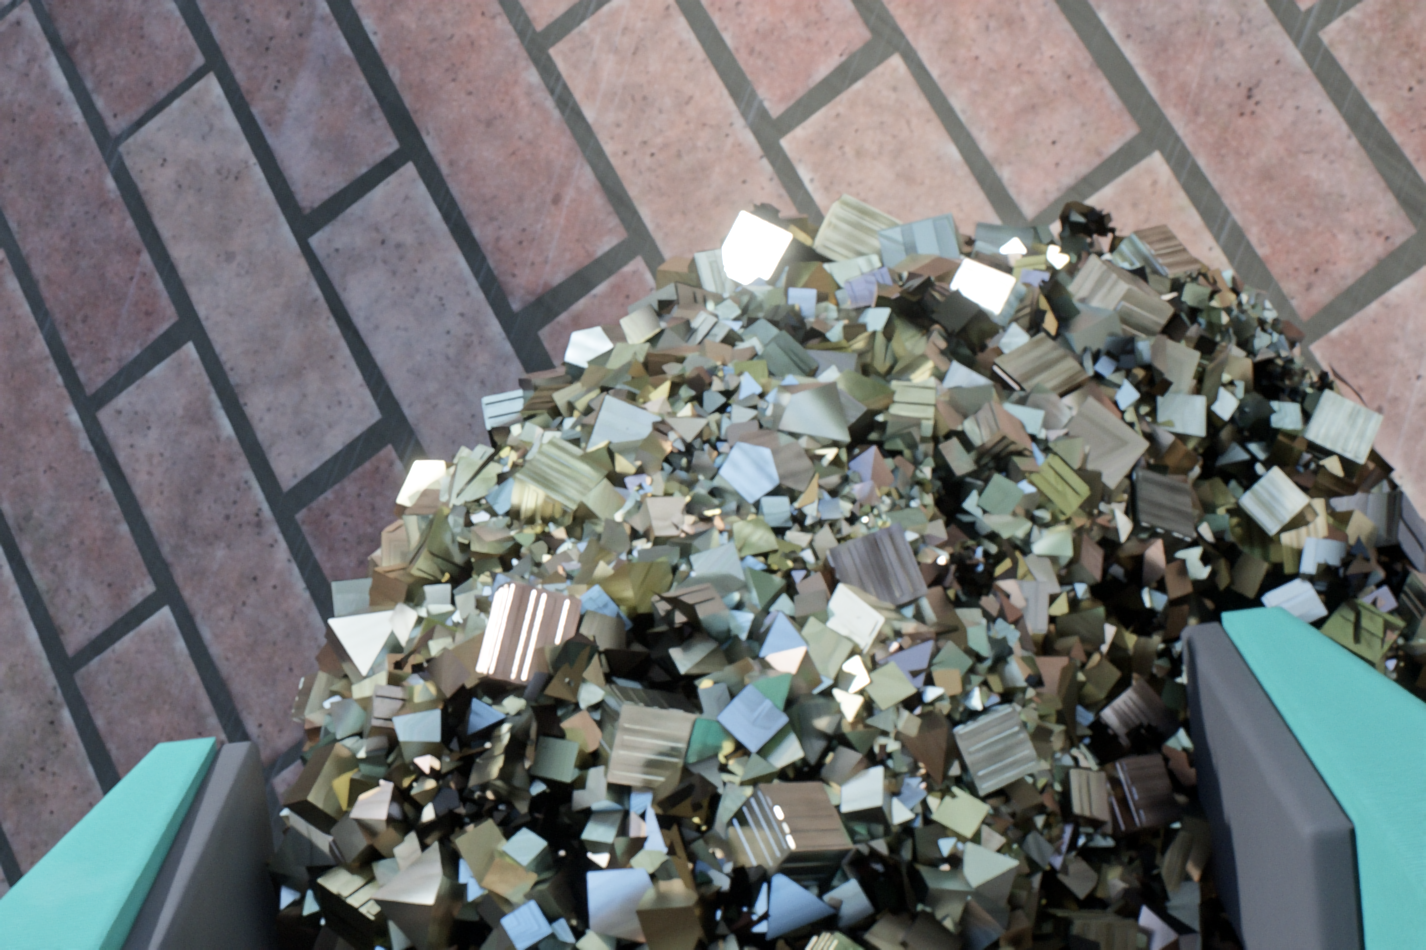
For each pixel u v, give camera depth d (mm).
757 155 1431
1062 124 1352
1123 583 164
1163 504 165
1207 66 1320
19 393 1638
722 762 141
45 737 1592
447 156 1520
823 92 1419
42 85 1664
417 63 1538
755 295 181
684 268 189
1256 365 194
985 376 172
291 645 1522
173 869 142
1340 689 137
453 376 1498
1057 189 1348
